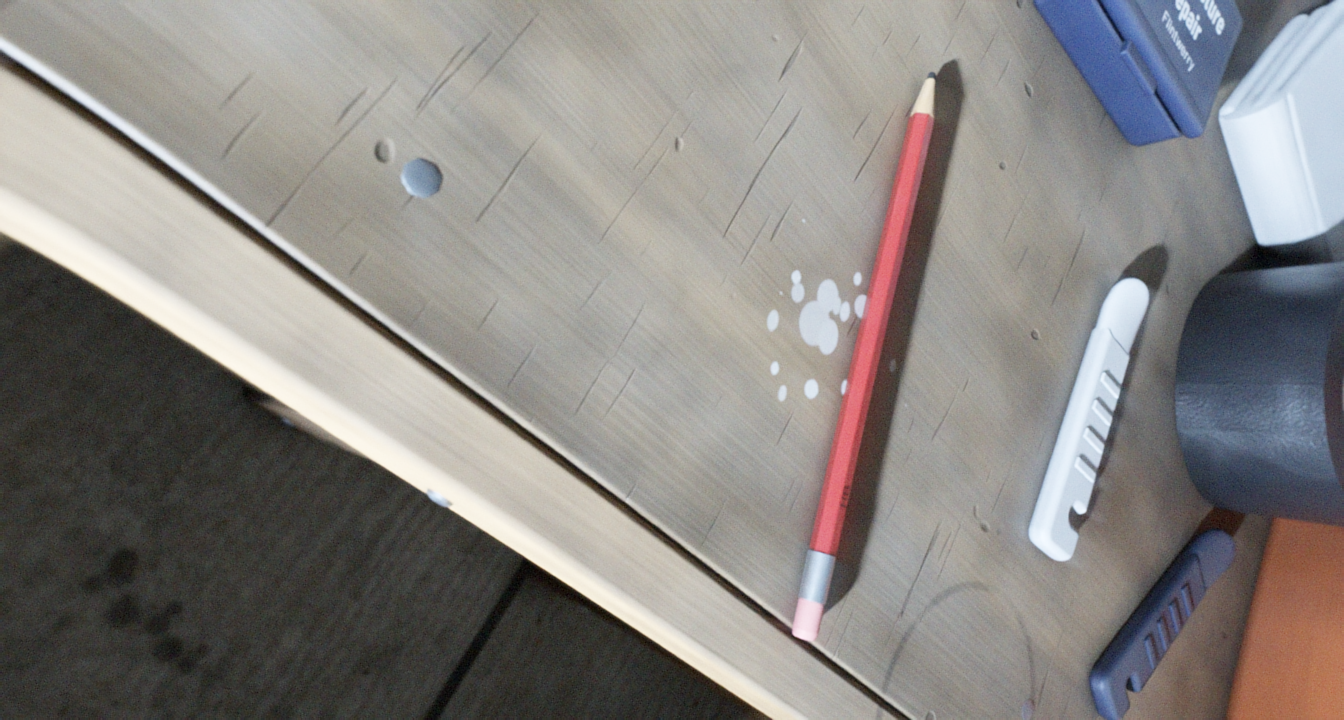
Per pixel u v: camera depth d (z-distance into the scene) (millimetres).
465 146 160
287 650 956
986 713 265
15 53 122
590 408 177
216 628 914
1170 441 342
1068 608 294
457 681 1078
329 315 145
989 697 265
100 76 126
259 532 939
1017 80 274
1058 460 282
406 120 153
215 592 913
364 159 149
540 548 171
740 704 960
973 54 259
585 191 176
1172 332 343
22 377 819
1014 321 274
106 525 856
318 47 144
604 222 179
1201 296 354
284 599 954
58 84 125
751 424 205
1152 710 332
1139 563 326
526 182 168
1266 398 318
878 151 233
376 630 1016
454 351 159
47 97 123
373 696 1015
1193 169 354
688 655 211
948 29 252
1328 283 322
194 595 901
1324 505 323
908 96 240
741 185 202
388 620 1025
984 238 263
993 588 267
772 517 209
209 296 134
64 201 124
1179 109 293
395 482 1029
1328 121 372
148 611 877
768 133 208
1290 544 386
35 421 824
